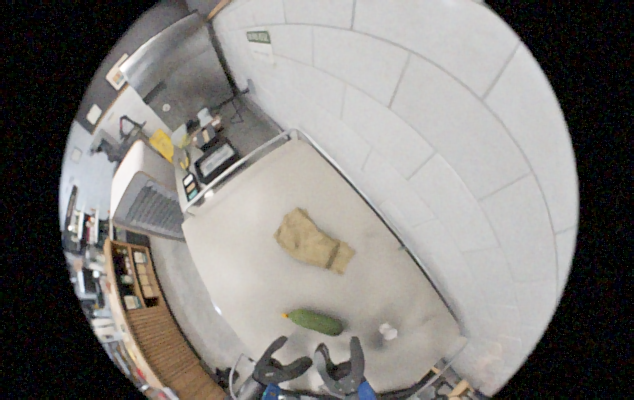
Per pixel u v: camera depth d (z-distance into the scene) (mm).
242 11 184
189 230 412
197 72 570
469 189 153
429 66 98
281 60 303
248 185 463
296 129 460
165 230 959
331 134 394
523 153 54
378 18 85
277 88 447
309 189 456
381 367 264
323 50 193
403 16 64
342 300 353
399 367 256
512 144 64
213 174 635
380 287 361
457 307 290
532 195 55
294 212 414
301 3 112
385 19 81
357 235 411
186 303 1145
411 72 123
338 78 230
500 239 120
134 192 538
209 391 479
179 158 764
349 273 377
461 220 189
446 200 203
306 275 377
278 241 401
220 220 425
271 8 146
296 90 372
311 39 185
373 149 298
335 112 314
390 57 127
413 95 146
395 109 188
